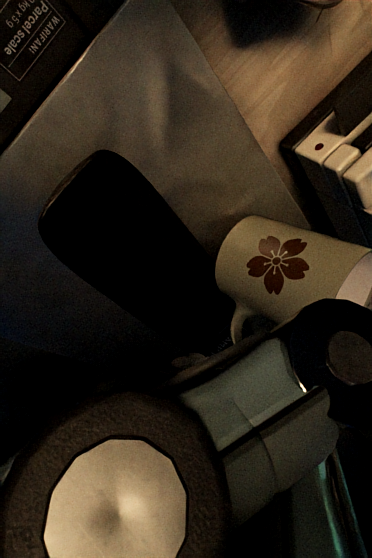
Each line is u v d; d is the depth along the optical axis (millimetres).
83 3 232
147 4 210
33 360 410
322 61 332
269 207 358
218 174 307
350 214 357
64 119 229
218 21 273
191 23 266
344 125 299
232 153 300
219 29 277
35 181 245
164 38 225
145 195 250
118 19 209
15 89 216
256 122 342
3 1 190
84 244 232
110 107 236
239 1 243
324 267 262
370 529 510
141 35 219
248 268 305
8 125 226
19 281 288
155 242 274
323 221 459
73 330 347
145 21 215
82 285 318
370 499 525
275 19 291
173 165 283
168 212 283
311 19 303
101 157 226
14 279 285
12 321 309
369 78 281
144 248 269
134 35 217
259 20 286
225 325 507
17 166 234
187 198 308
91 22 240
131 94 237
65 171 250
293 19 297
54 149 238
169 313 320
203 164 294
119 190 243
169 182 291
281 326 52
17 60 208
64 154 242
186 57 238
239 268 313
